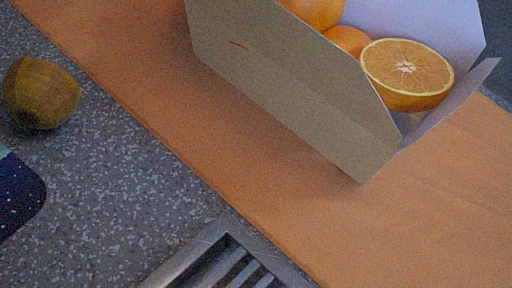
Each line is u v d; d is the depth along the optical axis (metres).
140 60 0.463
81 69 0.447
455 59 0.426
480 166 0.452
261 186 0.406
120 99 0.434
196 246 0.342
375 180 0.426
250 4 0.356
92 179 0.388
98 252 0.356
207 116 0.438
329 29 0.445
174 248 0.367
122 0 0.504
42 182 0.379
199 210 0.387
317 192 0.411
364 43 0.438
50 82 0.371
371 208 0.410
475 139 0.469
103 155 0.401
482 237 0.410
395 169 0.436
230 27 0.406
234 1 0.369
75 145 0.403
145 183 0.393
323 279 0.369
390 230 0.401
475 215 0.421
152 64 0.462
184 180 0.400
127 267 0.353
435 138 0.463
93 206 0.375
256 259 0.345
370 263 0.382
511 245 0.409
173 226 0.376
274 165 0.419
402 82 0.392
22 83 0.366
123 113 0.427
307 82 0.382
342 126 0.388
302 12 0.419
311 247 0.382
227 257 0.343
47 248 0.352
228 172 0.409
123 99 0.435
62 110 0.382
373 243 0.392
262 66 0.411
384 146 0.368
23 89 0.366
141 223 0.374
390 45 0.426
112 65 0.454
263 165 0.418
